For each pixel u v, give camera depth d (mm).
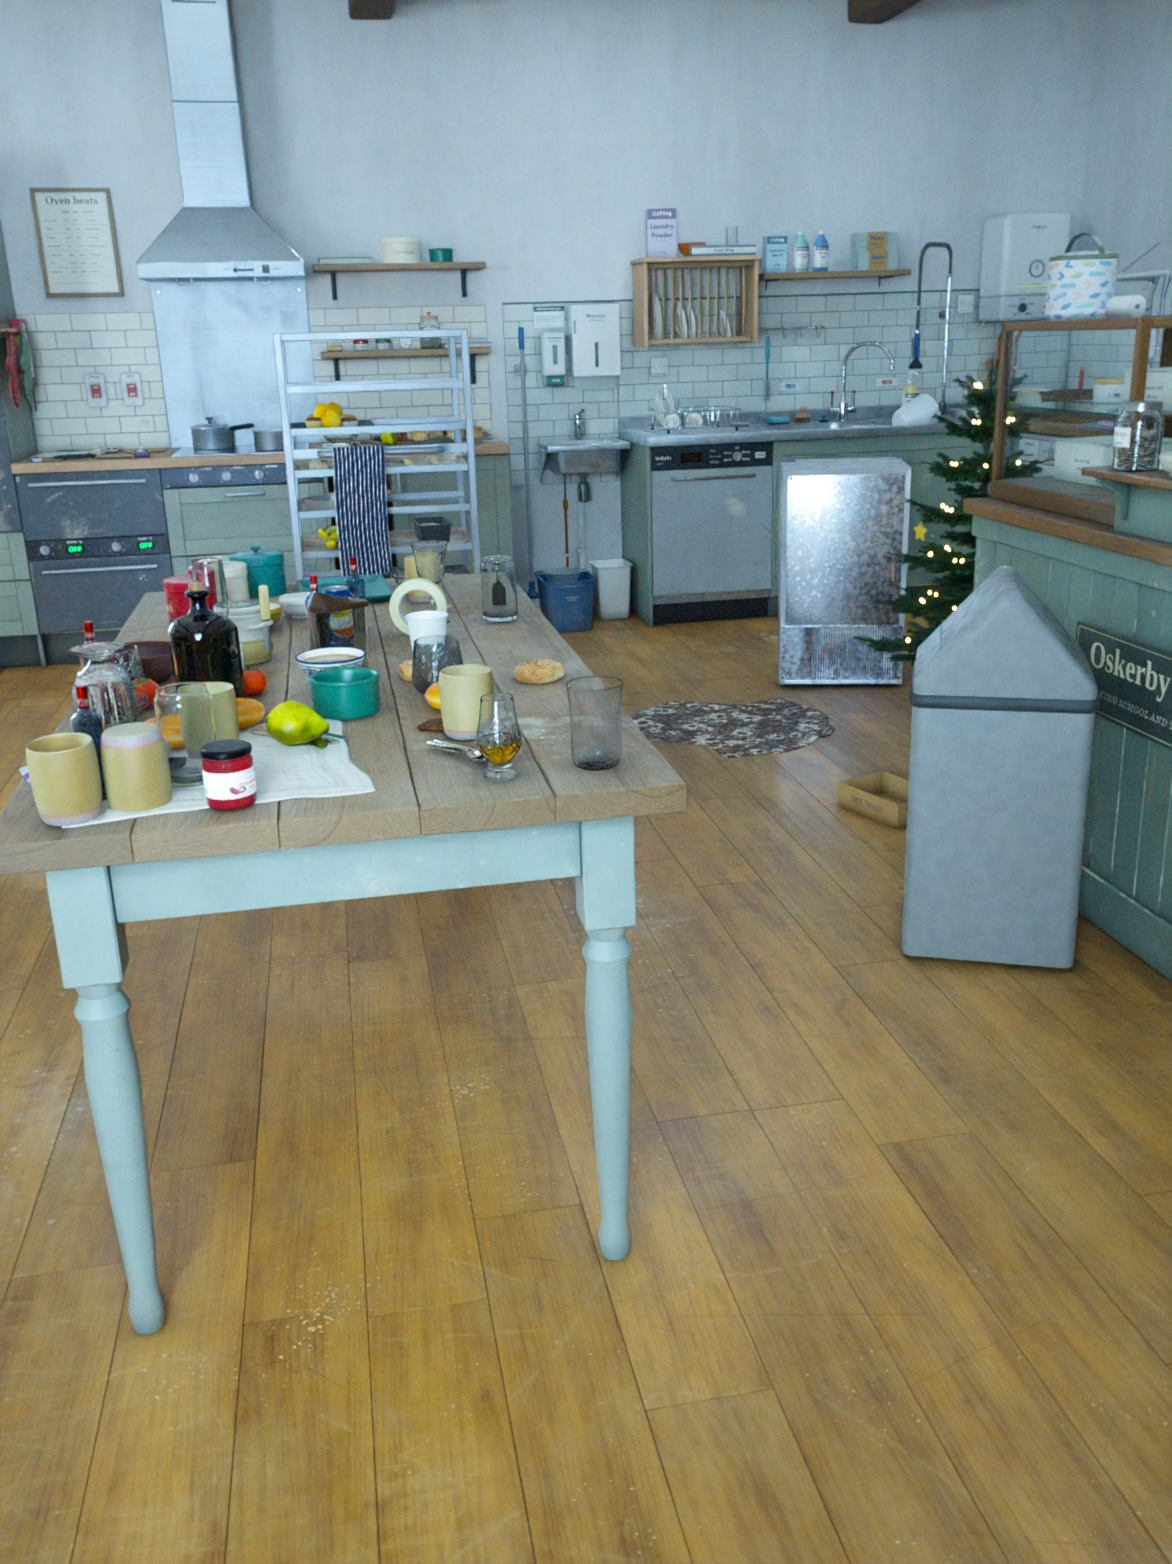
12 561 6011
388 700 2301
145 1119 2562
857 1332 1970
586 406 6867
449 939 3279
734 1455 1764
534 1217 2242
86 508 6004
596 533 7079
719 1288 2066
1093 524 3169
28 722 5286
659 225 6535
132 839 1711
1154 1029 2777
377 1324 2014
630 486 6798
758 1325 1988
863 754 4592
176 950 3267
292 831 1748
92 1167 2420
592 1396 1867
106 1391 1907
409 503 6269
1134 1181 2295
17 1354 1983
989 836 2962
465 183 6463
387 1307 2048
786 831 3919
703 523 6558
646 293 6527
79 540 6041
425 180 6426
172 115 6151
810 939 3222
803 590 5331
